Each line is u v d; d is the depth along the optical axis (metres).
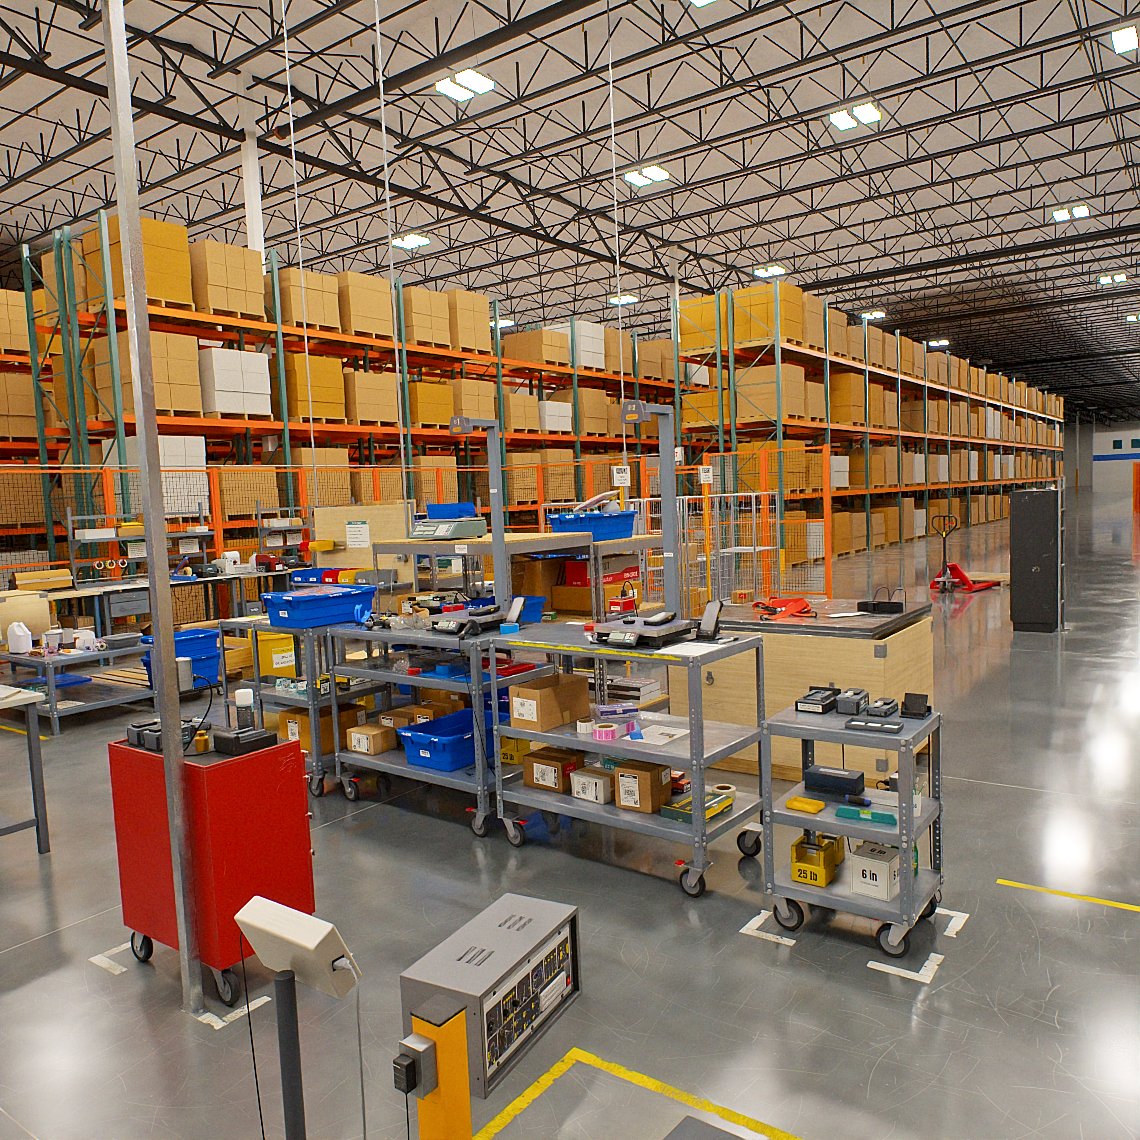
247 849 3.305
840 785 3.746
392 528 7.176
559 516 6.469
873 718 3.582
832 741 3.443
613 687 6.932
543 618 6.377
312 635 5.458
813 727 3.487
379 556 7.296
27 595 8.280
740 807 4.240
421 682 4.940
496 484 5.217
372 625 5.223
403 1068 1.976
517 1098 2.705
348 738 5.503
